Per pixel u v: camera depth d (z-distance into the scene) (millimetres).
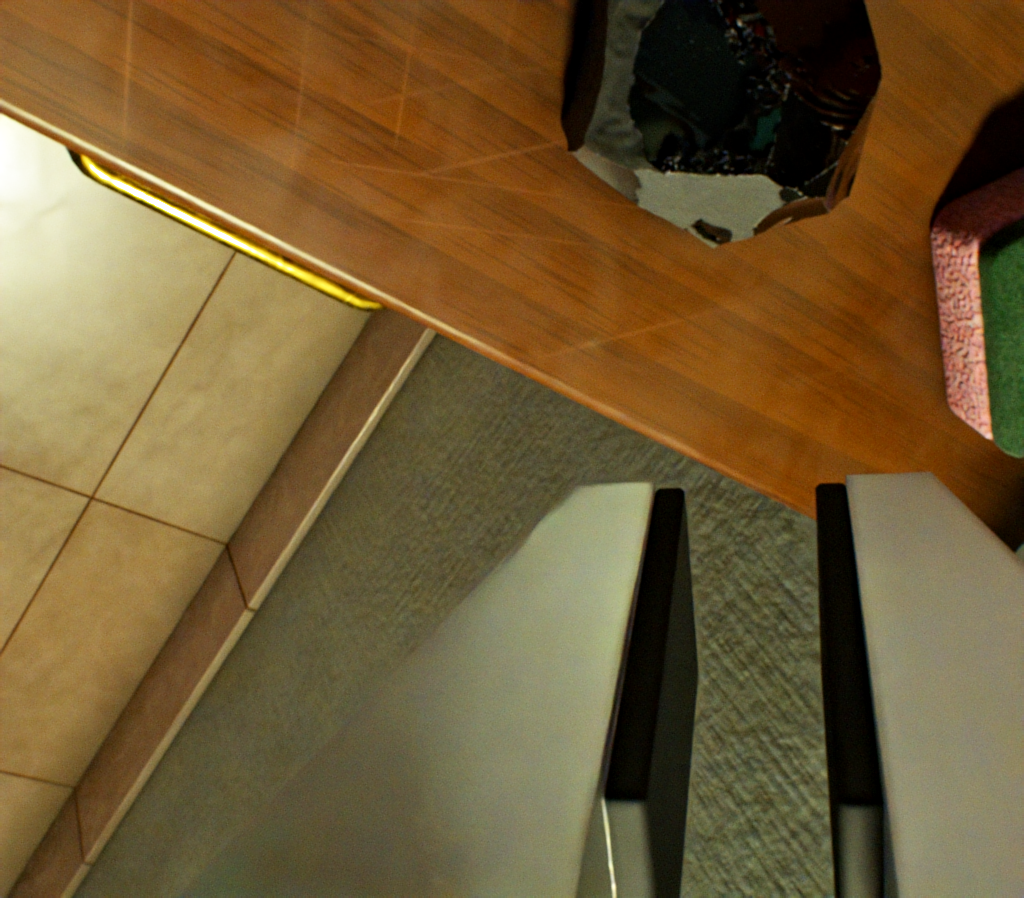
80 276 1033
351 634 1000
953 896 50
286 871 56
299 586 1091
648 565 80
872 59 277
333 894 55
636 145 263
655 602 76
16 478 1100
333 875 56
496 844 56
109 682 1239
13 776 1255
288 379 1143
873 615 70
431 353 1053
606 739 63
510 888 54
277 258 372
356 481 1077
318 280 380
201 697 1161
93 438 1107
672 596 77
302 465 1142
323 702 997
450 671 70
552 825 57
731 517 727
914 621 69
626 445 821
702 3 259
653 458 796
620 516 85
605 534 83
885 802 57
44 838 1302
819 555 80
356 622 1000
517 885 54
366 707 68
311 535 1106
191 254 1055
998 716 60
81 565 1164
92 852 1207
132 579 1190
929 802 55
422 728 65
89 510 1140
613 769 62
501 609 75
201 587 1217
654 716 66
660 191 271
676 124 262
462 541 926
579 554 80
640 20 263
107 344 1069
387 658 949
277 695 1056
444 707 67
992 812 54
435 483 981
